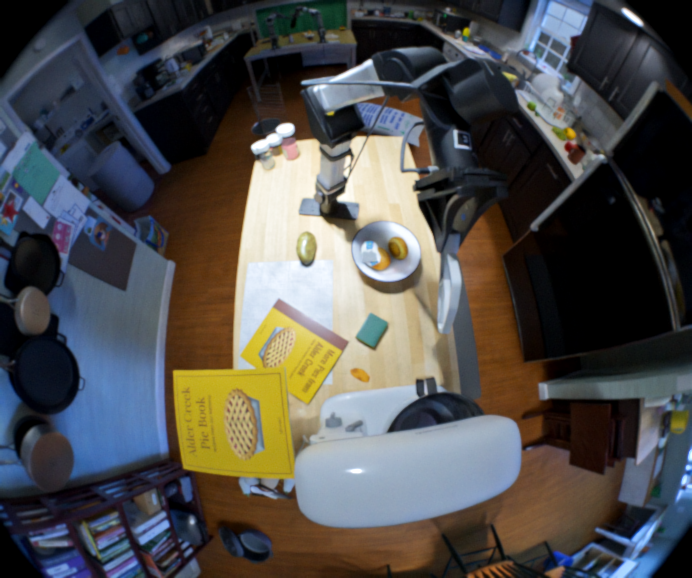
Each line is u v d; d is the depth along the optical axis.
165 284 1.648
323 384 0.640
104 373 0.956
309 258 0.711
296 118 2.294
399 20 1.931
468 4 1.149
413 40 2.279
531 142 1.184
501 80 0.149
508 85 0.153
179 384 0.399
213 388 0.398
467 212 0.280
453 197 0.226
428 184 0.289
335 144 0.444
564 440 1.062
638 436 0.543
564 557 0.743
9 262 0.320
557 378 1.427
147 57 1.139
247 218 0.797
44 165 0.433
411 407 0.552
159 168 2.049
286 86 2.588
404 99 0.224
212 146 2.216
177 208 1.960
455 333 1.570
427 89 0.207
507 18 0.920
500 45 1.419
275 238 0.770
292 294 0.713
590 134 0.925
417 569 1.057
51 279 0.560
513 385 1.466
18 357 0.327
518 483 1.236
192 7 1.040
